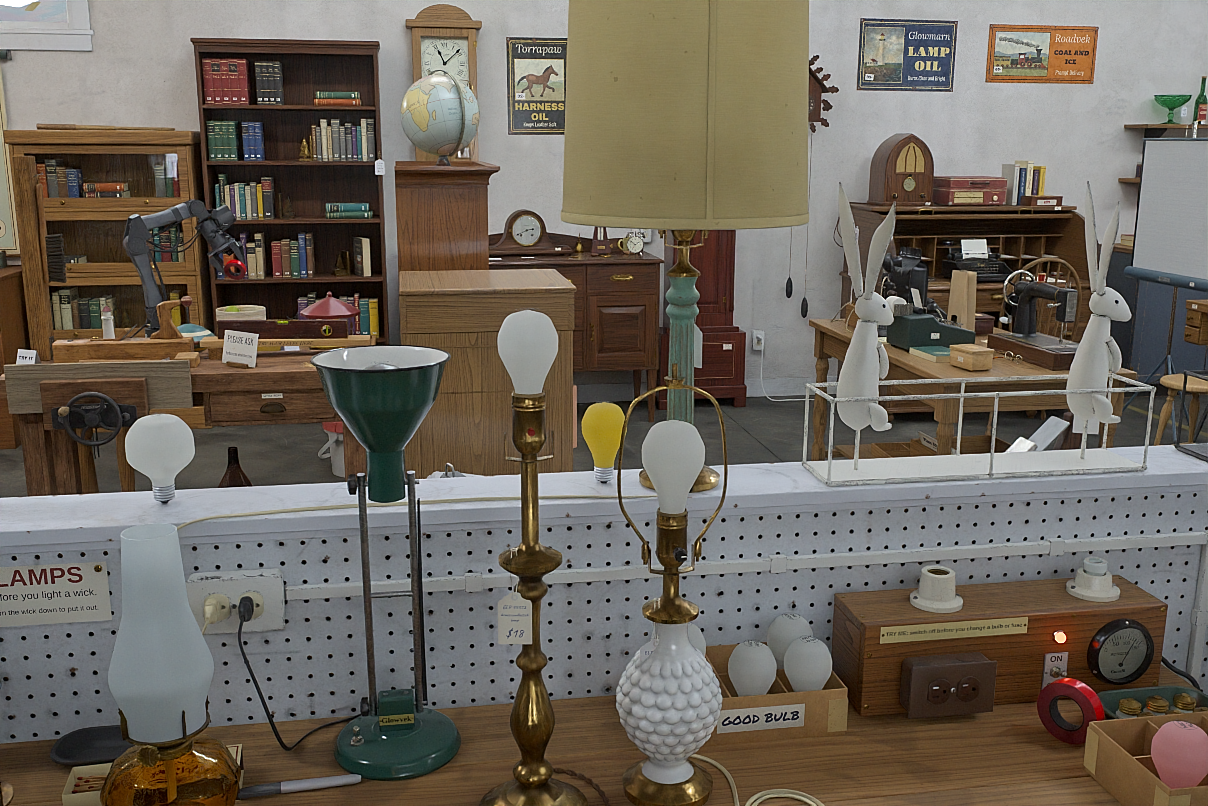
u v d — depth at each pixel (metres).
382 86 6.255
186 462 1.424
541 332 1.112
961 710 1.454
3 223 6.055
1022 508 1.583
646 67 1.294
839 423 6.362
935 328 4.233
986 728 1.447
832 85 6.684
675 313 1.477
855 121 6.755
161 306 3.567
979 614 1.482
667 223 1.317
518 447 1.149
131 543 1.076
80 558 1.375
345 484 1.529
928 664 1.441
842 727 1.426
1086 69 6.928
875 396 1.532
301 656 1.451
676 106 1.293
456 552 1.455
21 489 5.103
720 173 1.309
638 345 6.238
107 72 6.003
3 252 5.991
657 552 1.237
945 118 6.846
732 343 6.641
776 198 1.348
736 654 1.415
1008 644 1.487
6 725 1.405
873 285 1.500
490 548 1.462
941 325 4.237
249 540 1.400
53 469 3.452
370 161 6.054
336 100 5.989
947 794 1.300
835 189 6.826
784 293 6.916
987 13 6.748
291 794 1.294
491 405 3.656
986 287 6.233
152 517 1.392
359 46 5.910
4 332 5.657
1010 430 6.225
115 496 1.473
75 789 1.277
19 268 5.971
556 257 6.190
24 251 3.501
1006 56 6.823
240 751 1.319
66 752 1.367
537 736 1.209
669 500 1.214
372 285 6.472
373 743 1.354
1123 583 1.588
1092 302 1.586
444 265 4.358
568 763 1.361
